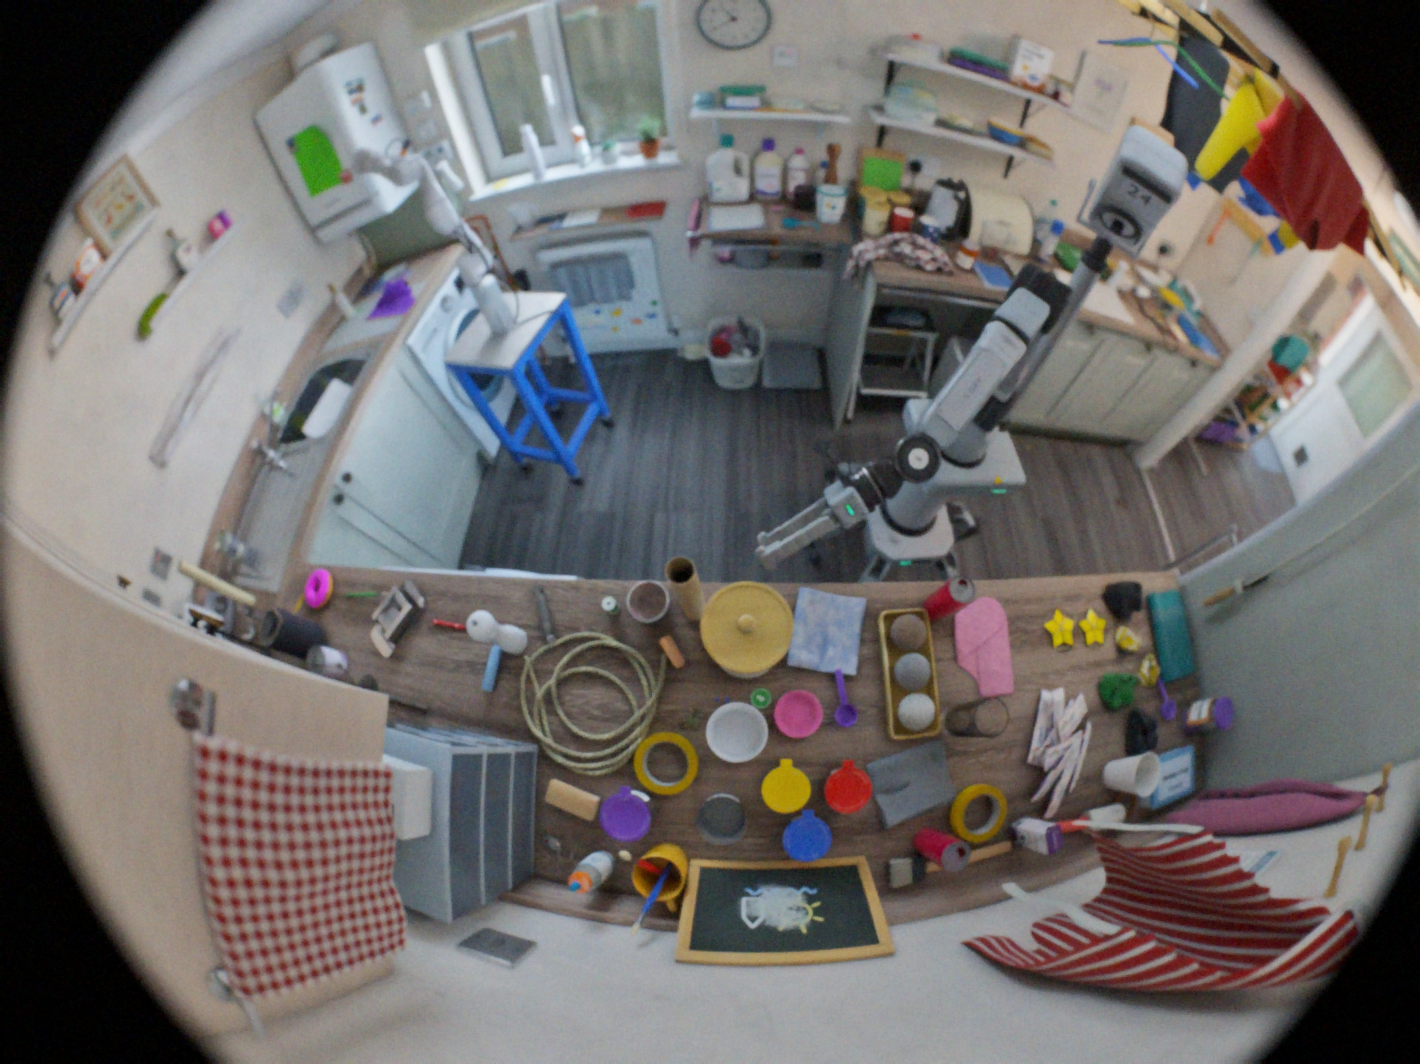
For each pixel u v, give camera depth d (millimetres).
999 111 1026
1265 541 523
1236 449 2116
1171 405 1606
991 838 620
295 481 1004
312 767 208
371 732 330
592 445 2103
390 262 1548
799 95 1128
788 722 735
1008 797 651
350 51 505
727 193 1461
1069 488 1960
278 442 1087
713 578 1809
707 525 1909
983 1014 226
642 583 787
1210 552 1766
